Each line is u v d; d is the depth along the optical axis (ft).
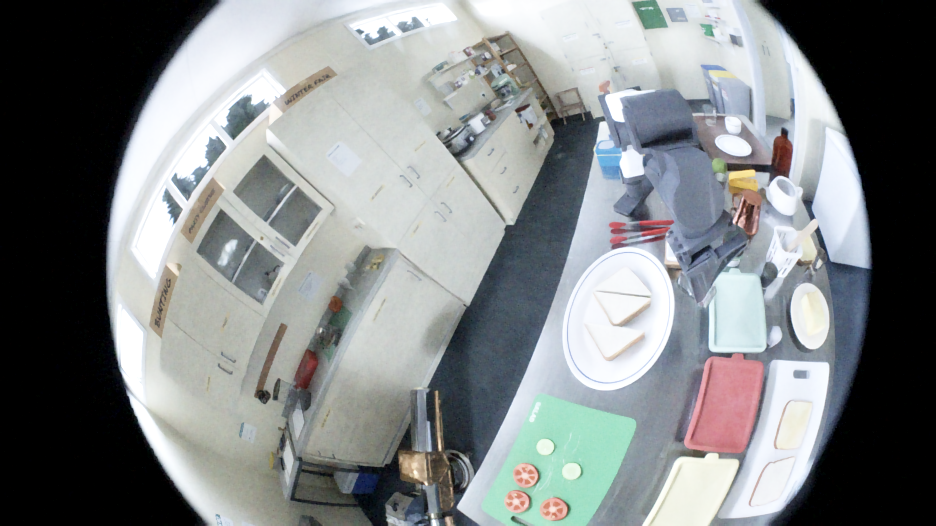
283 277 3.465
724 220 0.604
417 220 5.186
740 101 3.212
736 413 0.633
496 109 7.753
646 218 1.999
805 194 1.715
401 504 2.446
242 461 2.203
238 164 2.874
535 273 6.281
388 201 4.592
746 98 2.898
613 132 1.209
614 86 7.485
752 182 1.241
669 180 0.541
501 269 7.083
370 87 3.743
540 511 1.001
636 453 1.013
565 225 6.664
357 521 3.316
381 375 4.757
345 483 3.794
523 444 1.442
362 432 4.308
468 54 7.544
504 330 5.771
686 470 0.637
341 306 4.988
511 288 6.443
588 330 1.642
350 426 4.094
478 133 6.799
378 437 4.624
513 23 7.203
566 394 1.562
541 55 8.515
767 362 0.704
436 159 5.397
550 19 5.712
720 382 0.821
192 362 1.585
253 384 3.309
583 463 1.138
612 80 7.199
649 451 0.969
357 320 4.240
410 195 4.981
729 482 0.363
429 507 2.742
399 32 5.263
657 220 1.828
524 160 7.903
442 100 7.007
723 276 1.113
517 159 7.578
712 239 0.646
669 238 0.882
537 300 5.754
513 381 4.827
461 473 3.689
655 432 1.030
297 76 3.315
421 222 5.271
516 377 4.849
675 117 0.497
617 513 0.772
